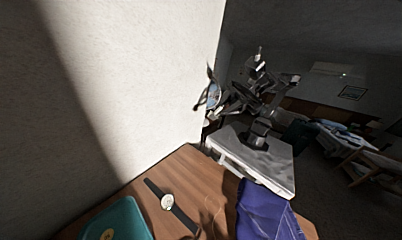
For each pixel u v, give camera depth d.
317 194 1.137
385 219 0.928
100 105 0.167
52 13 0.095
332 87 2.482
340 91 2.416
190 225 0.217
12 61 0.087
